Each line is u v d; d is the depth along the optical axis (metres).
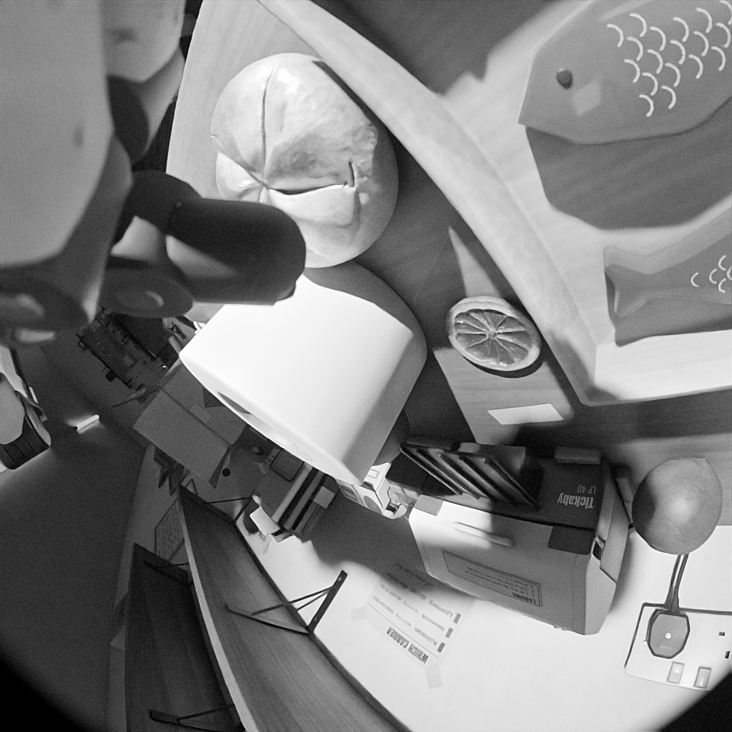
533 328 0.150
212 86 0.139
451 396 0.255
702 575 0.168
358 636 0.396
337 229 0.122
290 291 0.068
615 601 0.224
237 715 0.309
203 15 0.106
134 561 0.691
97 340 4.783
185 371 0.555
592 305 0.121
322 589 0.533
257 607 0.454
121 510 2.116
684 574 0.186
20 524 0.894
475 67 0.081
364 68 0.073
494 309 0.155
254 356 0.146
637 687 0.122
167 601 0.613
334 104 0.092
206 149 0.181
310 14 0.067
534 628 0.263
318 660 0.355
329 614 0.468
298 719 0.185
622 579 0.240
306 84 0.090
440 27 0.076
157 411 0.492
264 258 0.056
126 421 4.839
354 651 0.372
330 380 0.152
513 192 0.106
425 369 0.244
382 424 0.176
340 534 0.645
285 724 0.168
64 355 4.320
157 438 0.471
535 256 0.106
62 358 4.283
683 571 0.175
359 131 0.098
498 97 0.085
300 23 0.067
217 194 0.213
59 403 3.002
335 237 0.127
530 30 0.064
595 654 0.187
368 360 0.169
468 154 0.094
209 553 0.578
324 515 0.734
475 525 0.237
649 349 0.108
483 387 0.221
